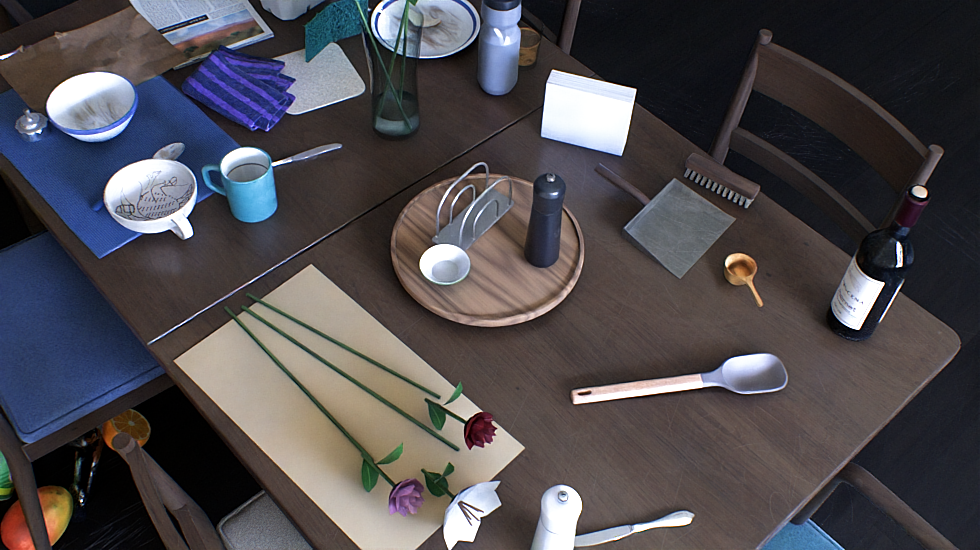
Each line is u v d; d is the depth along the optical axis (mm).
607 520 1377
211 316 1560
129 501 2174
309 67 1915
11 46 1926
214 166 1636
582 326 1573
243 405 1465
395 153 1788
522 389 1500
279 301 1581
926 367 1549
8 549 2100
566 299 1604
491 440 1391
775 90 1910
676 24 3233
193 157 1763
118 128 1737
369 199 1720
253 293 1590
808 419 1485
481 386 1500
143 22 1976
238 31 1969
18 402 1786
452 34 1983
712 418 1481
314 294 1592
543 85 1911
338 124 1828
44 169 1734
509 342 1550
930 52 3192
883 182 2836
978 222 2756
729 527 1377
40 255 1983
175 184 1690
